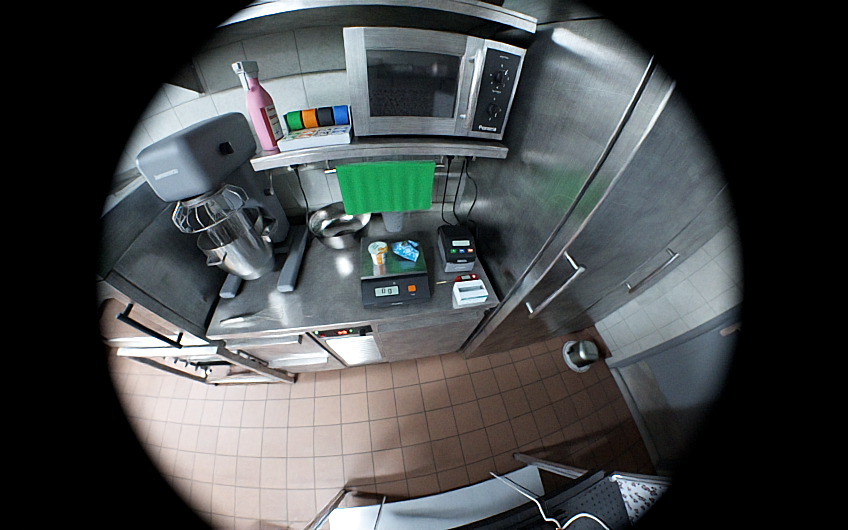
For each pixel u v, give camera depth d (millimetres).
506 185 661
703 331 775
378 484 954
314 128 522
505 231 715
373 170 578
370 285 709
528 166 533
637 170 278
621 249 517
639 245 521
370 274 696
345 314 711
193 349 640
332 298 750
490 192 775
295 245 856
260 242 617
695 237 580
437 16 371
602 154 310
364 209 687
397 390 1328
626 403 1237
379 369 1412
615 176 296
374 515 716
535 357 1515
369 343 983
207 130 360
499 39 477
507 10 283
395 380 1371
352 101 419
